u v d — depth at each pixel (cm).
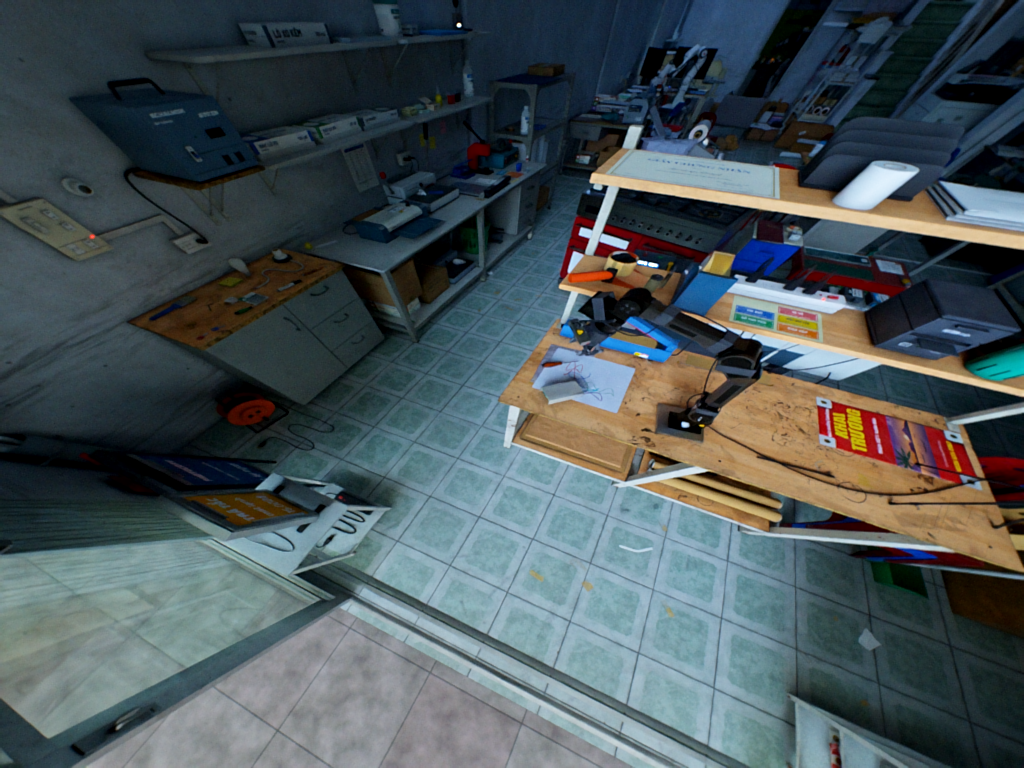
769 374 108.4
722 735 107.1
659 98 494.6
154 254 121.2
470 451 172.4
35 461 117.7
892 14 471.2
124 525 97.4
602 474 147.5
